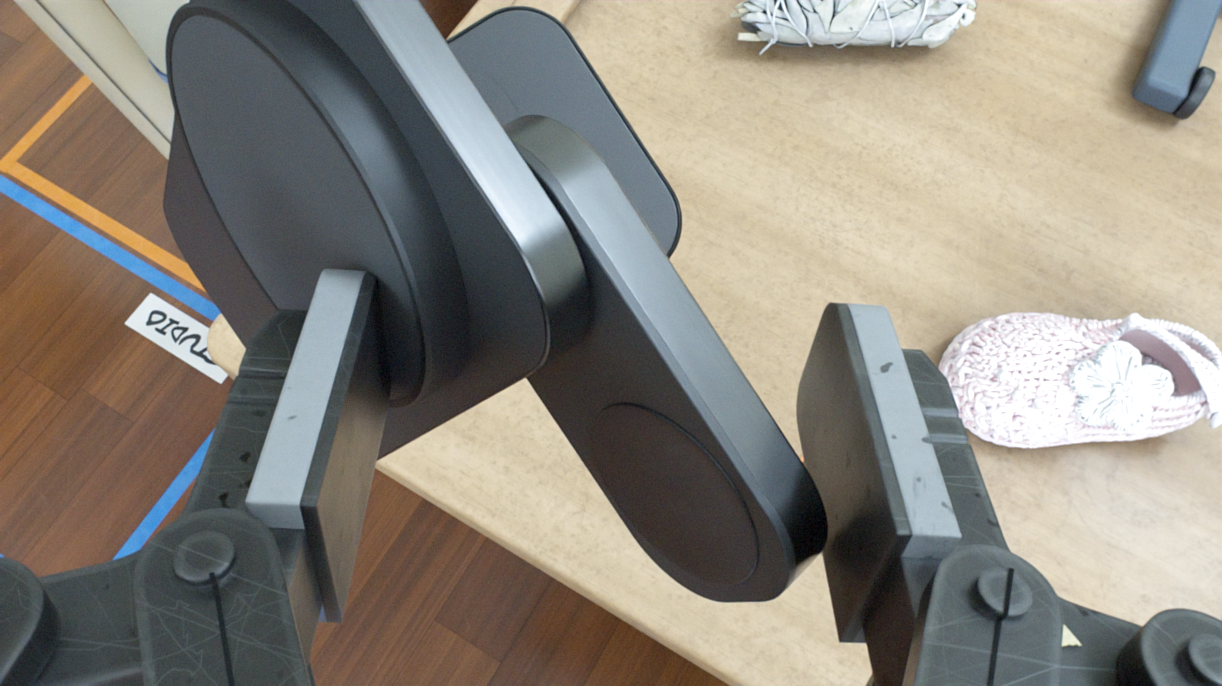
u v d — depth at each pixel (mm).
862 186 427
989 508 101
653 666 1031
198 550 81
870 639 102
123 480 1112
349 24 99
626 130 209
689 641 352
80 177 1273
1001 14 465
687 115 442
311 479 90
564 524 369
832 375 117
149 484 1110
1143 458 378
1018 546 365
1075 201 424
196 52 117
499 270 103
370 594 1061
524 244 99
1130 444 380
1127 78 450
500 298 107
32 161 1284
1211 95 446
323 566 96
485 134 99
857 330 114
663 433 111
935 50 457
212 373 1163
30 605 77
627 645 1039
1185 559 363
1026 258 413
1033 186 427
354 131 100
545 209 101
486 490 374
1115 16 465
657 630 355
